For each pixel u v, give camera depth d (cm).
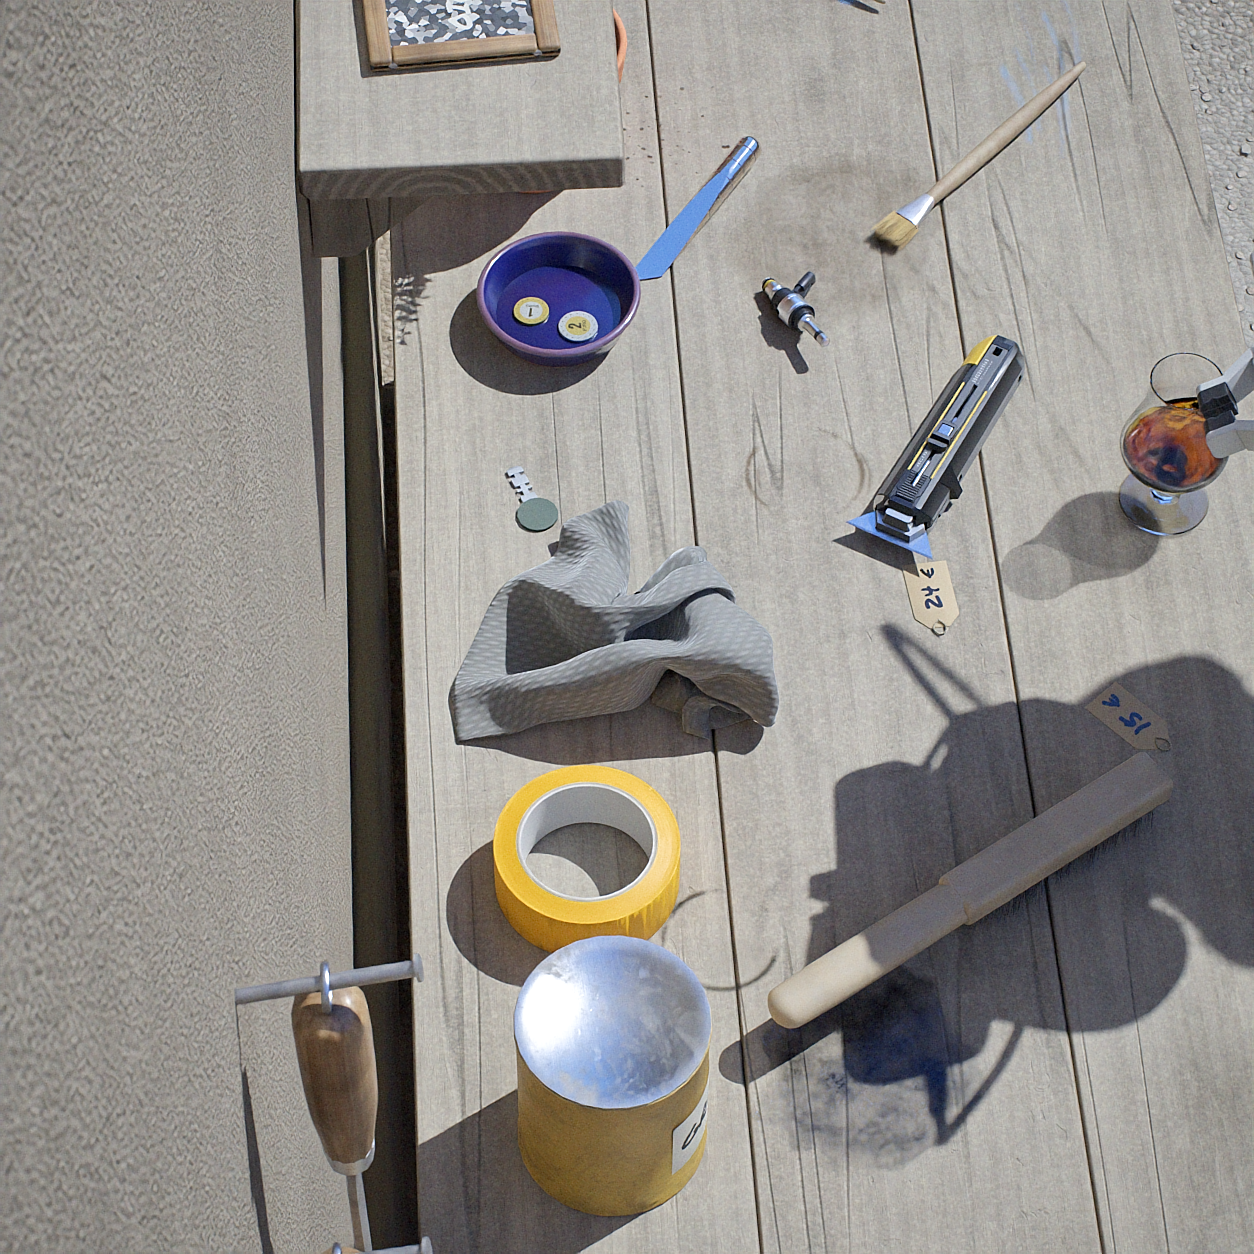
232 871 115.6
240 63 139.7
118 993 79.2
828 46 248.2
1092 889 207.0
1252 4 375.0
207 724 108.0
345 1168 122.2
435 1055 200.2
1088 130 243.5
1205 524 223.1
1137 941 204.9
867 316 233.3
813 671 216.2
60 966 68.9
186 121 110.6
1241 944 204.8
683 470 225.5
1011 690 215.4
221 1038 107.9
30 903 64.8
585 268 234.8
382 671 298.2
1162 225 238.3
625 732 213.5
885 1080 199.3
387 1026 268.5
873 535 222.5
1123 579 220.5
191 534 105.2
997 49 248.2
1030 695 215.2
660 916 204.1
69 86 77.6
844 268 235.8
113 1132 76.9
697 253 236.6
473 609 218.9
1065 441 227.1
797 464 225.9
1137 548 222.0
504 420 227.9
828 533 222.6
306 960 158.2
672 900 205.0
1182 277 235.5
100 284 82.3
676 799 210.6
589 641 212.4
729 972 203.5
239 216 134.7
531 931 203.5
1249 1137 197.4
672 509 223.6
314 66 184.7
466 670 215.9
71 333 75.8
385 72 184.5
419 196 195.1
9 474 64.6
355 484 251.9
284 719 149.5
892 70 246.9
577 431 227.4
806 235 237.6
